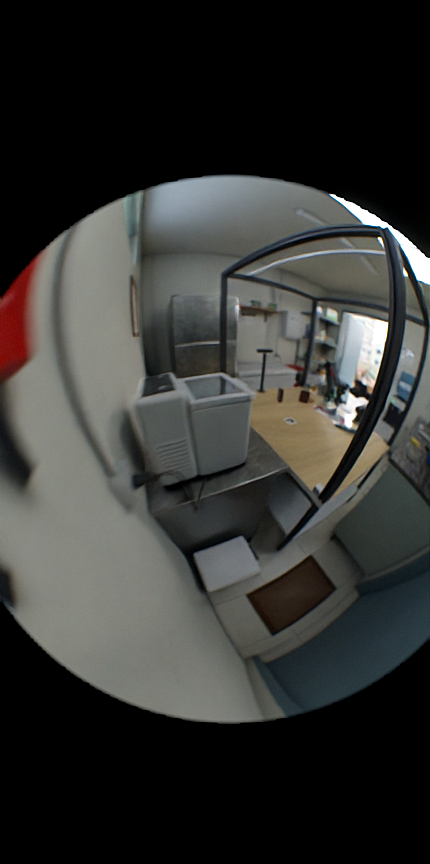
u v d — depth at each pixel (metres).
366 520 0.781
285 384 2.032
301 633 0.542
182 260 0.965
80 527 0.118
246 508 0.708
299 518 1.071
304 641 0.480
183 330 1.122
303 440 0.900
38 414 0.080
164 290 1.188
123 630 0.073
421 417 1.226
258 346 2.151
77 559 0.087
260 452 0.665
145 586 0.198
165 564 0.381
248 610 0.739
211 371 1.474
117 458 0.318
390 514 0.605
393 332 0.180
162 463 0.440
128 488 0.257
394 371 0.234
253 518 0.831
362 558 0.788
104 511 0.190
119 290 0.330
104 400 0.288
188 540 0.698
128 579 0.162
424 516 0.375
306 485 0.656
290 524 1.039
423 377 1.001
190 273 1.137
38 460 0.077
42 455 0.084
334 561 0.954
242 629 0.623
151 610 0.161
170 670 0.058
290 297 1.723
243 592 0.848
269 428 0.982
